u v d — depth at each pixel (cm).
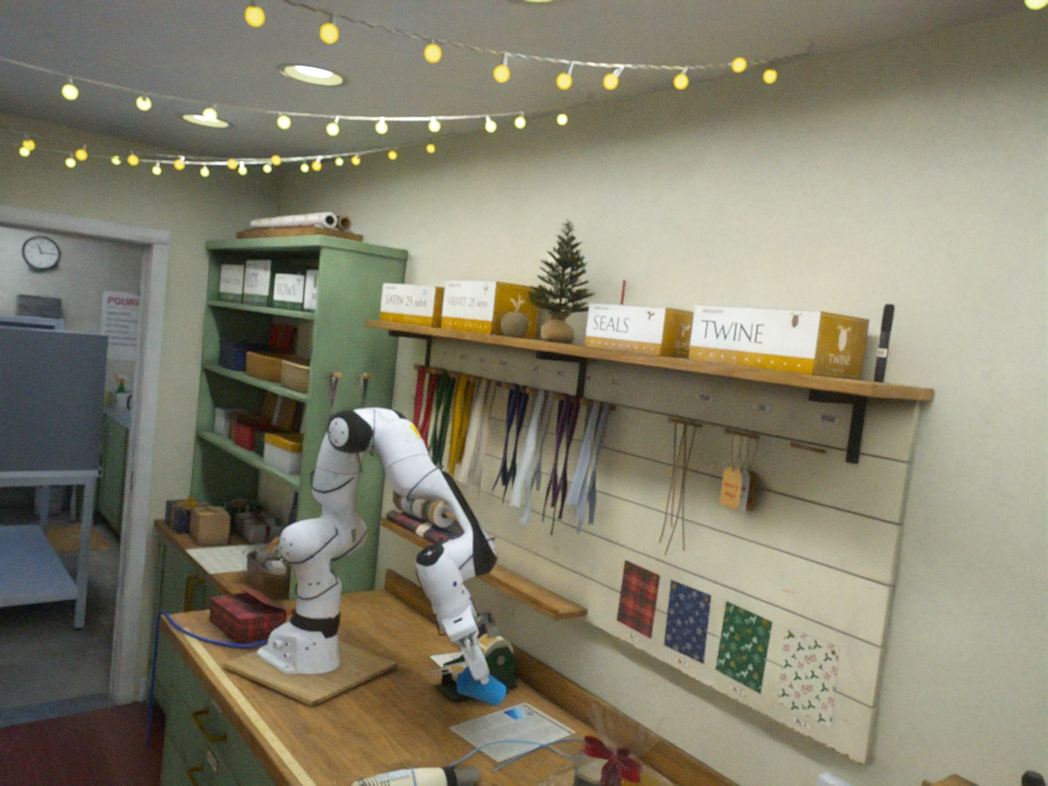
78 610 440.8
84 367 426.2
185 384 370.0
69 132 331.3
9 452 411.0
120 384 669.9
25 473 416.9
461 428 245.3
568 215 221.4
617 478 199.7
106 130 329.1
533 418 213.6
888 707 147.1
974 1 133.1
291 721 190.1
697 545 179.6
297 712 194.5
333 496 209.0
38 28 203.8
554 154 227.1
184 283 364.4
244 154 347.5
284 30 183.6
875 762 148.7
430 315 241.5
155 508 369.0
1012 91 135.2
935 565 141.6
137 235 349.2
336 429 197.8
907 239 147.8
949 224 142.1
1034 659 129.3
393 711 200.1
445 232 269.9
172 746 240.1
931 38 146.0
